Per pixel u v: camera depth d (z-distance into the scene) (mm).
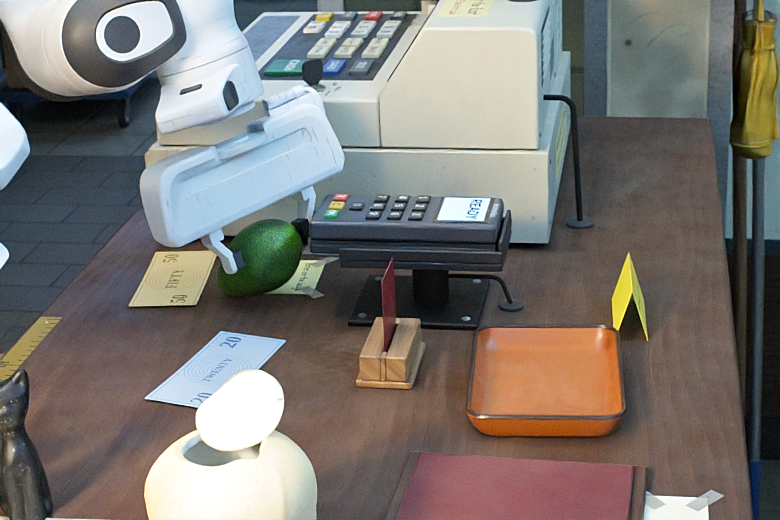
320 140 1387
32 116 5364
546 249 1496
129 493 1084
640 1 1985
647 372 1230
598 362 1244
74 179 4658
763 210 2420
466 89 1448
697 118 1892
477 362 1225
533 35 1416
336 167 1398
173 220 1304
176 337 1338
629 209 1593
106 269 1499
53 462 1132
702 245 1487
